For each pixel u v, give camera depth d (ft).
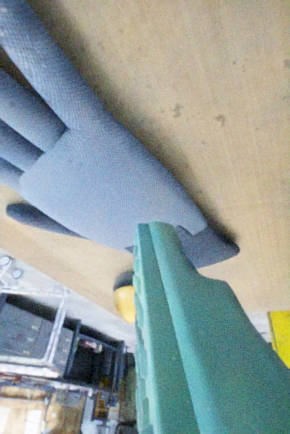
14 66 0.398
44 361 6.662
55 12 0.338
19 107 0.393
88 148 0.433
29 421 11.941
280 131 0.443
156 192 0.499
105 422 15.607
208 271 0.896
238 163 0.507
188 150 0.493
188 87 0.398
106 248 0.835
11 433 11.474
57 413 13.830
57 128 0.429
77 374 15.818
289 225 0.647
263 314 10.238
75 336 13.022
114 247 0.705
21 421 11.989
